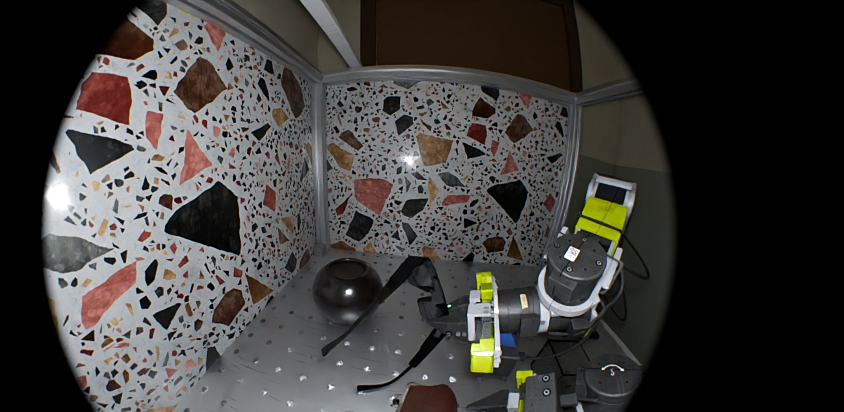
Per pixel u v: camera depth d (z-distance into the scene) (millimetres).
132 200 158
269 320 417
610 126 469
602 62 366
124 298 147
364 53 666
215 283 308
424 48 613
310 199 670
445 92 507
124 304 146
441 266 656
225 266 333
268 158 428
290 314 442
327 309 371
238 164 340
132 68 109
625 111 387
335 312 365
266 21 381
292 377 289
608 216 160
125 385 121
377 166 644
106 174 120
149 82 138
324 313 383
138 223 169
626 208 143
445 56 607
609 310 520
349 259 456
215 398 223
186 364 227
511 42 499
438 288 226
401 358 333
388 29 609
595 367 94
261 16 356
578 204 656
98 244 118
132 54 101
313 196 691
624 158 457
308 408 239
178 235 232
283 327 401
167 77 159
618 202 157
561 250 130
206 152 263
